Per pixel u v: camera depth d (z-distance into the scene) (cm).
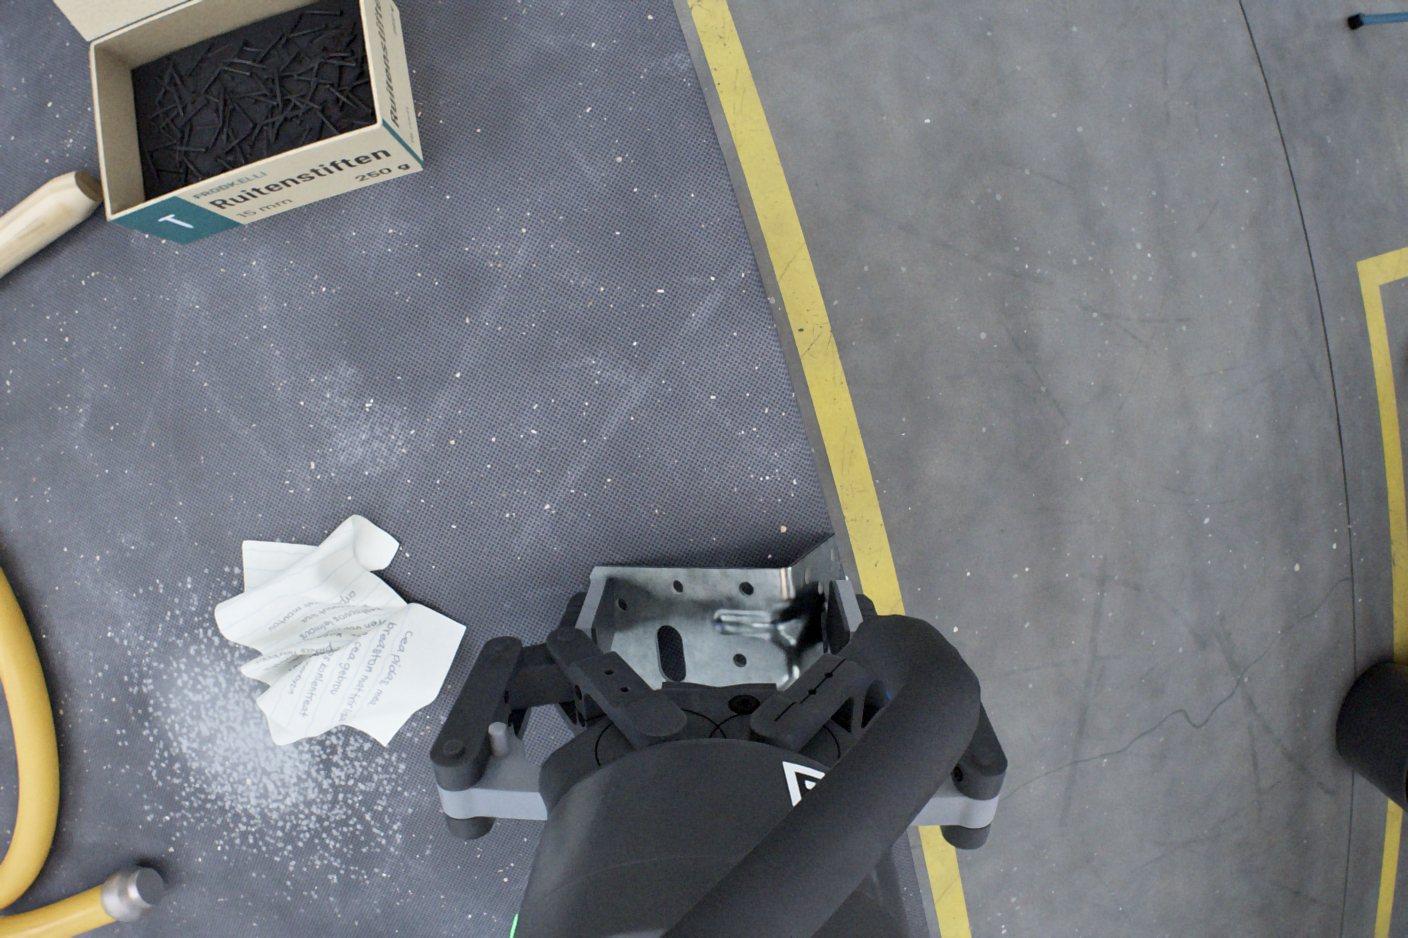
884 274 110.8
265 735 26.2
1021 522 117.4
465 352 25.0
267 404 24.7
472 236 24.5
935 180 109.4
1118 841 127.8
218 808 26.5
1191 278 114.2
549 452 25.6
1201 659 123.8
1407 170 114.7
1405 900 140.5
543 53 23.8
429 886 27.5
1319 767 130.6
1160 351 115.5
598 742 17.0
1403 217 115.9
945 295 111.8
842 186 108.6
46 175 22.8
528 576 26.1
